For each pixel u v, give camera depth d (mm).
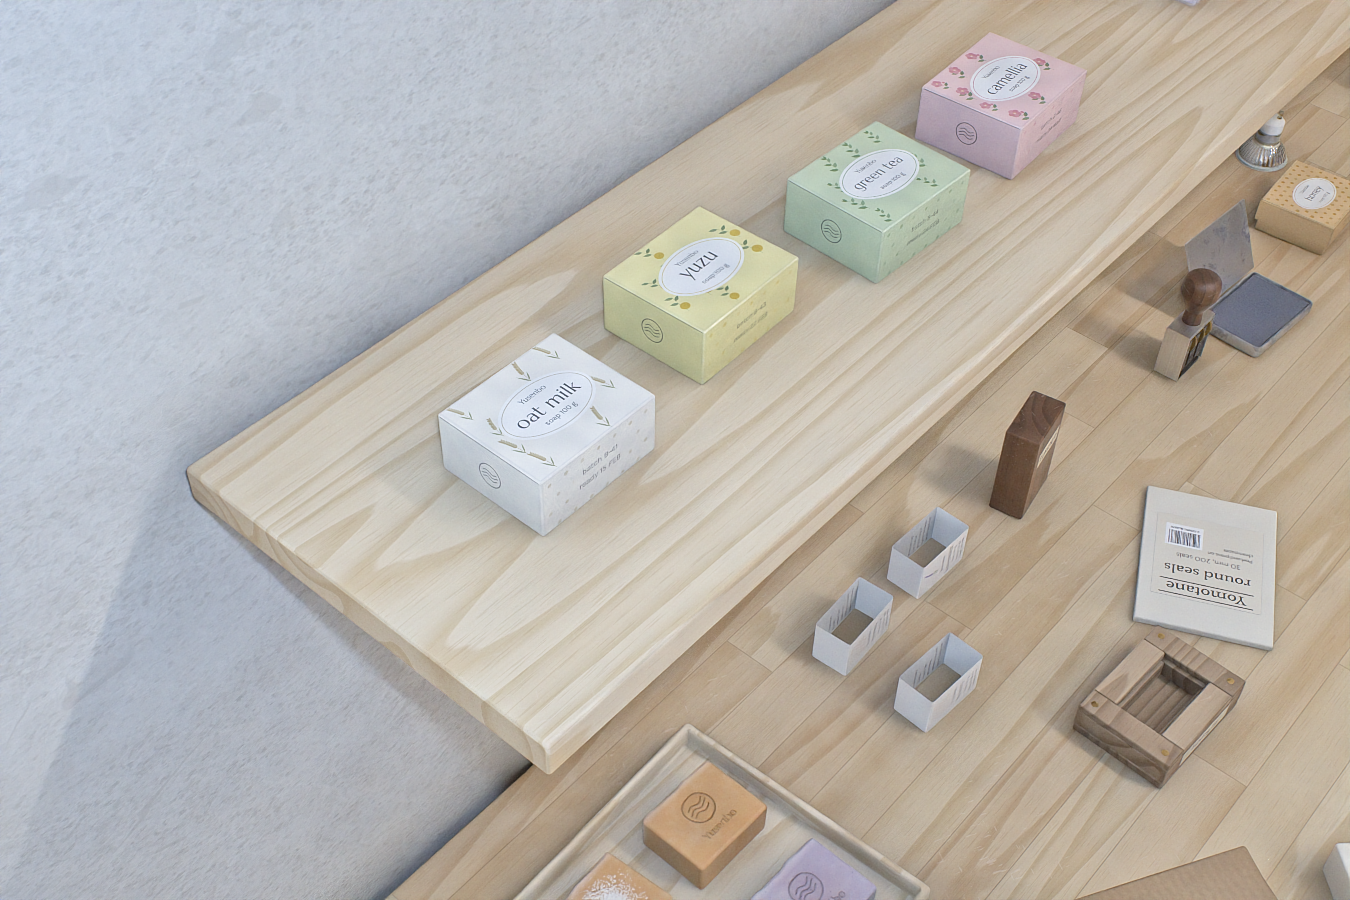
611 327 786
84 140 614
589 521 704
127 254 656
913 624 1230
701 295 759
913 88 941
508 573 683
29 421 660
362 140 727
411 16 714
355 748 972
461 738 1067
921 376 772
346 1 681
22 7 568
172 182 656
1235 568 1266
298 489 714
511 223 840
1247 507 1312
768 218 854
